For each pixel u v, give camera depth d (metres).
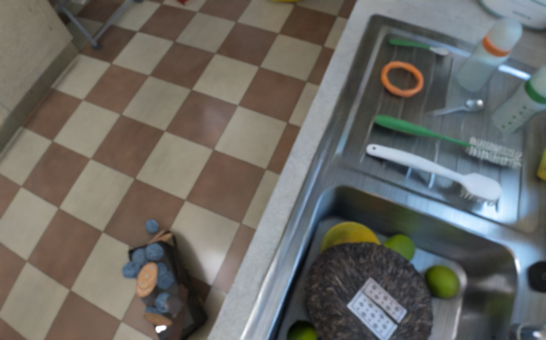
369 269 0.509
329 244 0.649
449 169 0.565
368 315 0.462
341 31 1.942
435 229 0.557
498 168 0.563
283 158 1.578
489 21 0.728
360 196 0.567
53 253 1.396
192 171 1.559
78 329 1.255
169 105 1.732
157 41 1.946
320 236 0.665
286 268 0.494
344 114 0.612
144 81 1.810
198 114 1.701
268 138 1.629
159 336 1.012
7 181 1.560
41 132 1.684
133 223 1.453
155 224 1.417
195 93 1.762
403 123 0.575
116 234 1.432
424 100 0.627
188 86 1.784
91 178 1.556
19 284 1.333
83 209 1.486
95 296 1.315
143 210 1.479
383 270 0.514
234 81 1.791
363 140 0.594
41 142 1.656
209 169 1.562
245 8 2.052
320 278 0.498
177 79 1.808
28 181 1.557
